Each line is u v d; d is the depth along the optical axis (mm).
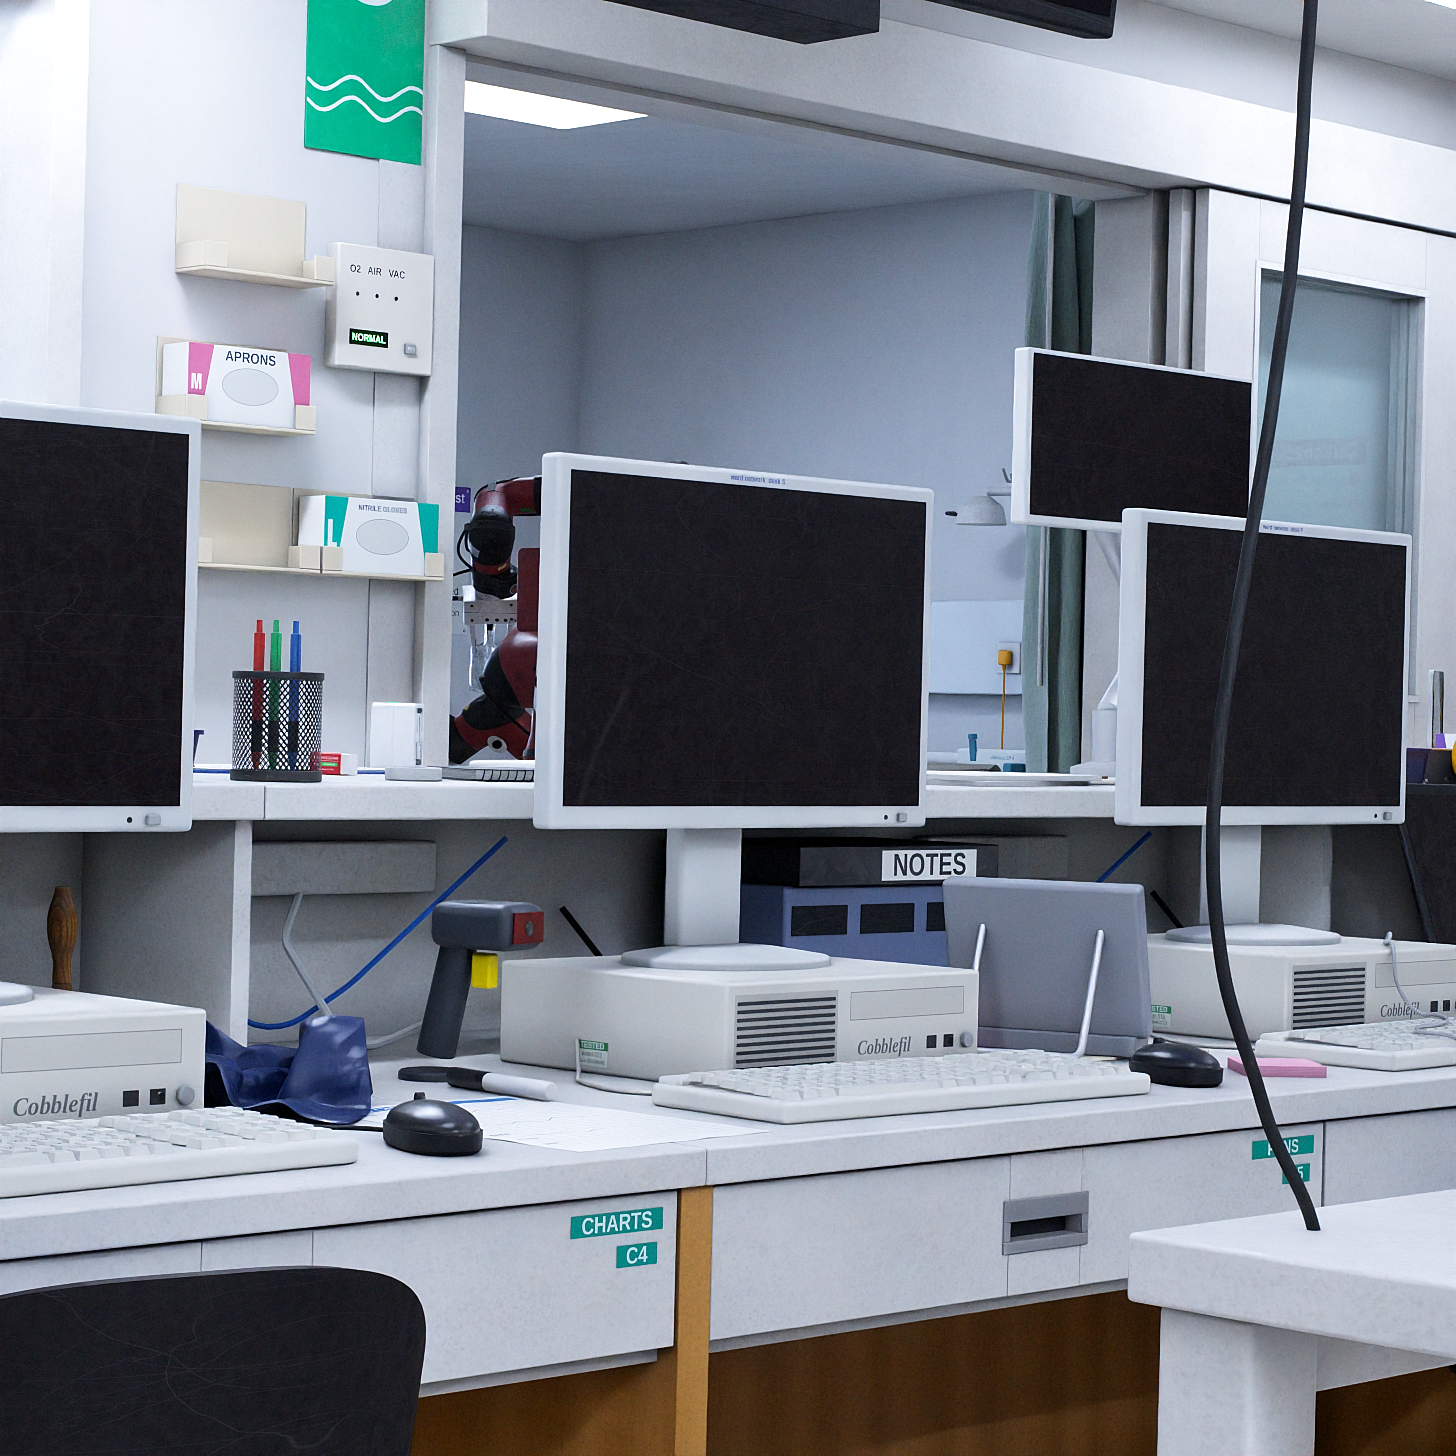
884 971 3113
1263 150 7090
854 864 3503
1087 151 6701
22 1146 2265
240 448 5494
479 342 10578
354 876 3296
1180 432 4717
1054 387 4531
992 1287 2786
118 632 2660
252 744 3057
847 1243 2666
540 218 10365
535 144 9017
